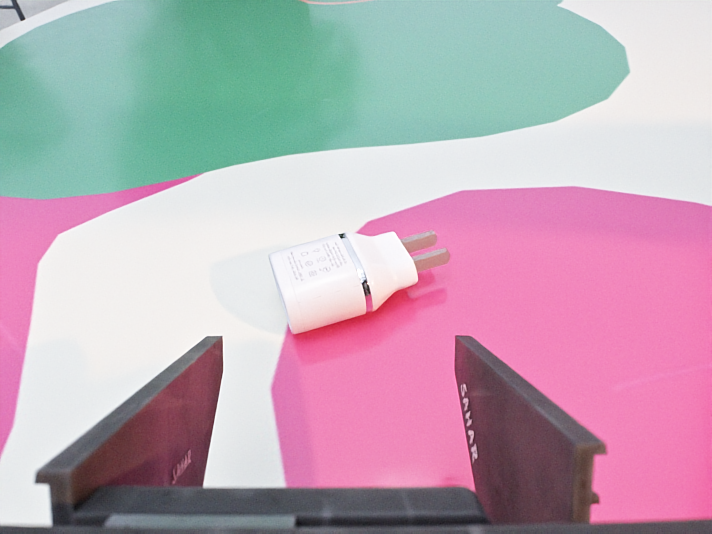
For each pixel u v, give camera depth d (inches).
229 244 9.93
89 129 14.09
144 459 3.24
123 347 8.26
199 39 18.66
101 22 21.43
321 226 10.10
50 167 12.74
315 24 18.76
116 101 15.29
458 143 11.93
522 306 8.21
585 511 2.71
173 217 10.73
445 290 8.60
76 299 9.17
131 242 10.24
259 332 8.26
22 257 10.19
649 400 6.82
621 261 8.75
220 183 11.52
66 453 2.53
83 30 20.86
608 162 10.91
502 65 14.88
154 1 23.04
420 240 8.70
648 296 8.14
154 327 8.53
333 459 6.61
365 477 6.40
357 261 7.85
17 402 7.63
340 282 7.65
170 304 8.88
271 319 8.45
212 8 21.38
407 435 6.77
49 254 10.18
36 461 6.90
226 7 21.30
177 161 12.39
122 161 12.62
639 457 6.27
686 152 10.97
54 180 12.26
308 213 10.44
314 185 11.15
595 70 14.20
